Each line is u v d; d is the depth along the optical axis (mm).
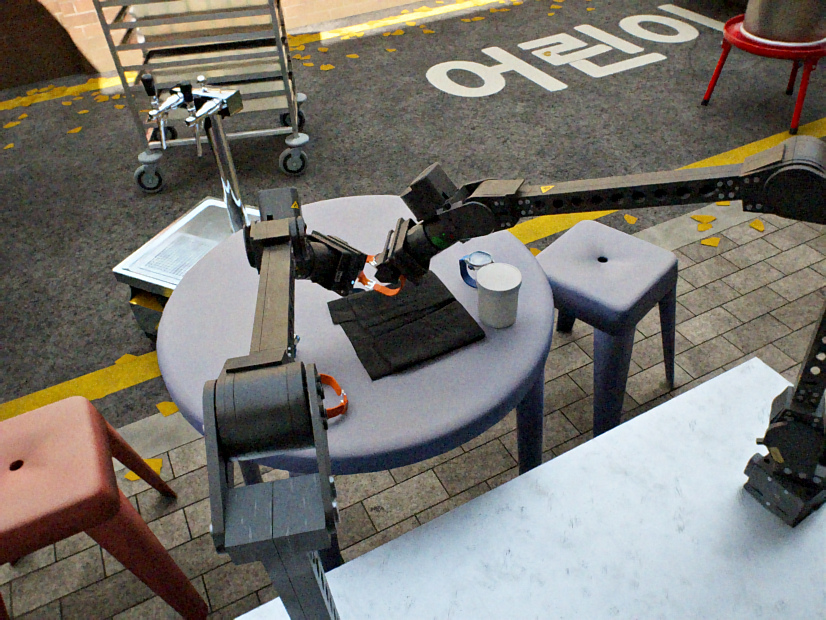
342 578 978
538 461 1371
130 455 1463
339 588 967
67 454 1232
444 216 970
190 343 1113
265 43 2908
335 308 1151
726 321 2075
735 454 1106
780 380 1223
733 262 2293
